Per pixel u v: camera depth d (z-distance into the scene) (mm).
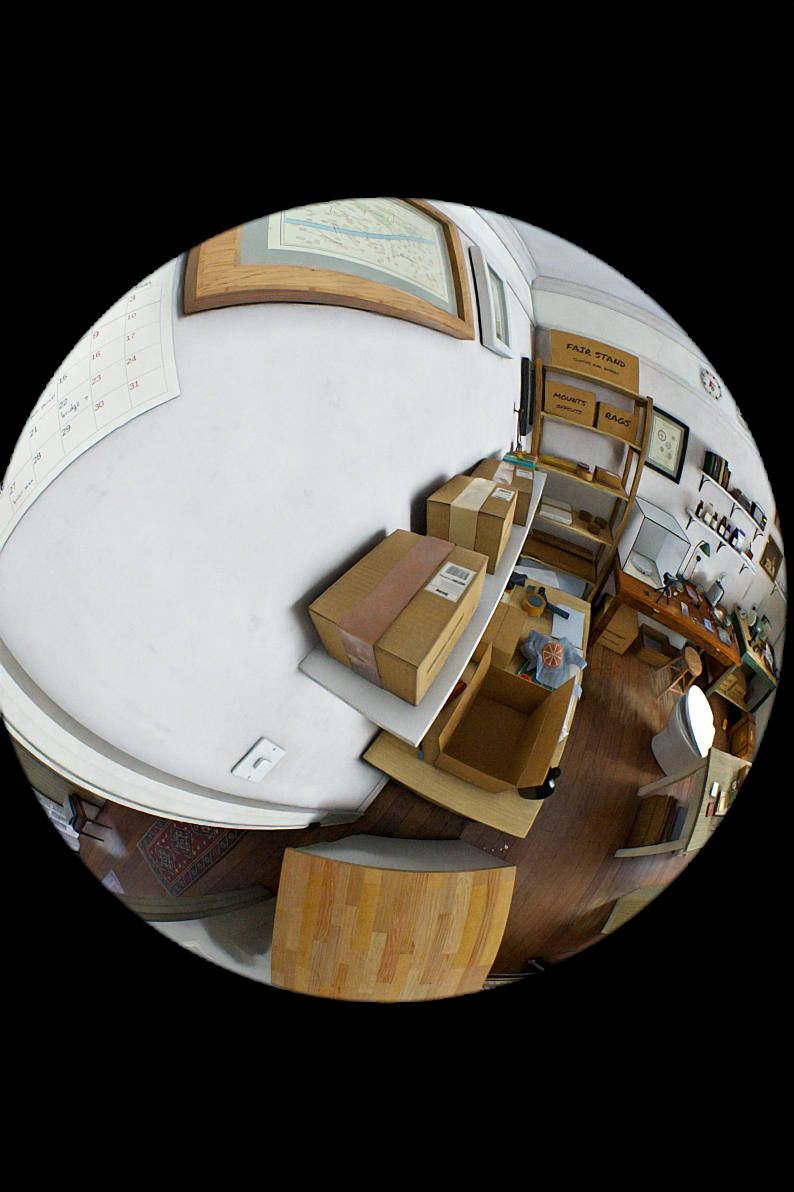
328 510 313
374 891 387
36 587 55
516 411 902
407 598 304
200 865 777
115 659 139
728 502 540
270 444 210
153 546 154
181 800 193
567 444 1478
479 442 662
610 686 1542
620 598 1347
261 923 389
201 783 252
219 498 192
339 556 364
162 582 171
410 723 298
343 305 159
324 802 683
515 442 1097
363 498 359
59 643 82
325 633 325
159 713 189
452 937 231
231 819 300
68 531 78
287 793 467
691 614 994
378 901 361
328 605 309
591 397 914
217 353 115
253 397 169
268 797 408
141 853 612
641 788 851
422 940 236
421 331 280
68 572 86
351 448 299
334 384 230
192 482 164
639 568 1348
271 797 417
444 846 848
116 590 132
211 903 347
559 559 1835
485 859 525
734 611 761
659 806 568
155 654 178
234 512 211
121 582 135
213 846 934
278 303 117
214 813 262
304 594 333
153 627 172
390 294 159
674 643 1566
